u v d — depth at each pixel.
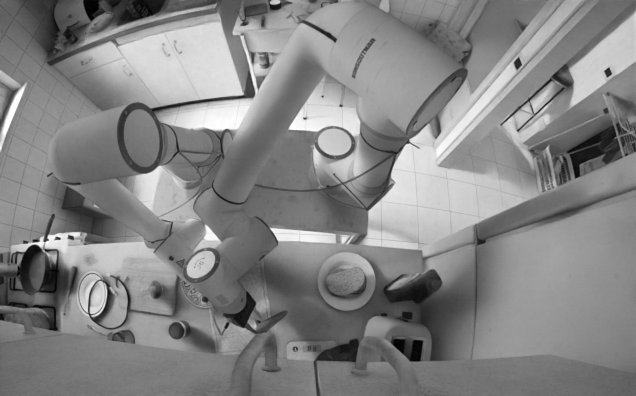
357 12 0.174
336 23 0.187
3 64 0.563
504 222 0.426
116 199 0.424
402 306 0.808
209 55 1.165
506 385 0.179
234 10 1.028
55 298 0.820
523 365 0.237
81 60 0.916
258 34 0.912
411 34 0.172
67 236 0.945
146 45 0.974
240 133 0.337
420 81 0.189
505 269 0.431
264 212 0.803
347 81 0.246
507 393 0.160
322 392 0.184
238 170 0.378
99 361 0.193
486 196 1.708
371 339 0.194
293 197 0.803
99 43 0.835
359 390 0.190
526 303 0.369
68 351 0.203
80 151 0.242
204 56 1.167
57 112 1.052
